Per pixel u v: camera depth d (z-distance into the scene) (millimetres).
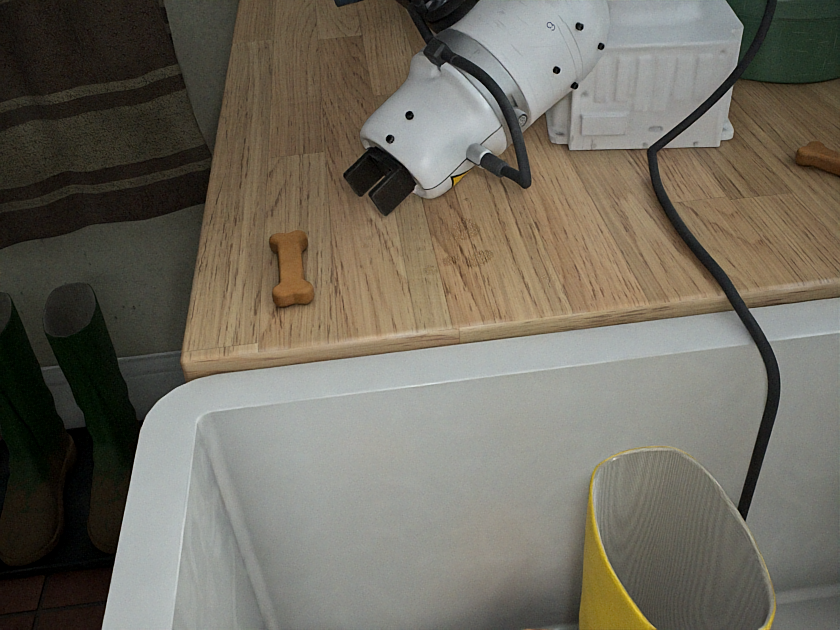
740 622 345
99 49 1160
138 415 1690
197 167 1306
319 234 524
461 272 483
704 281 462
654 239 497
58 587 1394
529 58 469
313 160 602
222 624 410
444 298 464
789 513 529
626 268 476
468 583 533
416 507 482
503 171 457
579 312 449
